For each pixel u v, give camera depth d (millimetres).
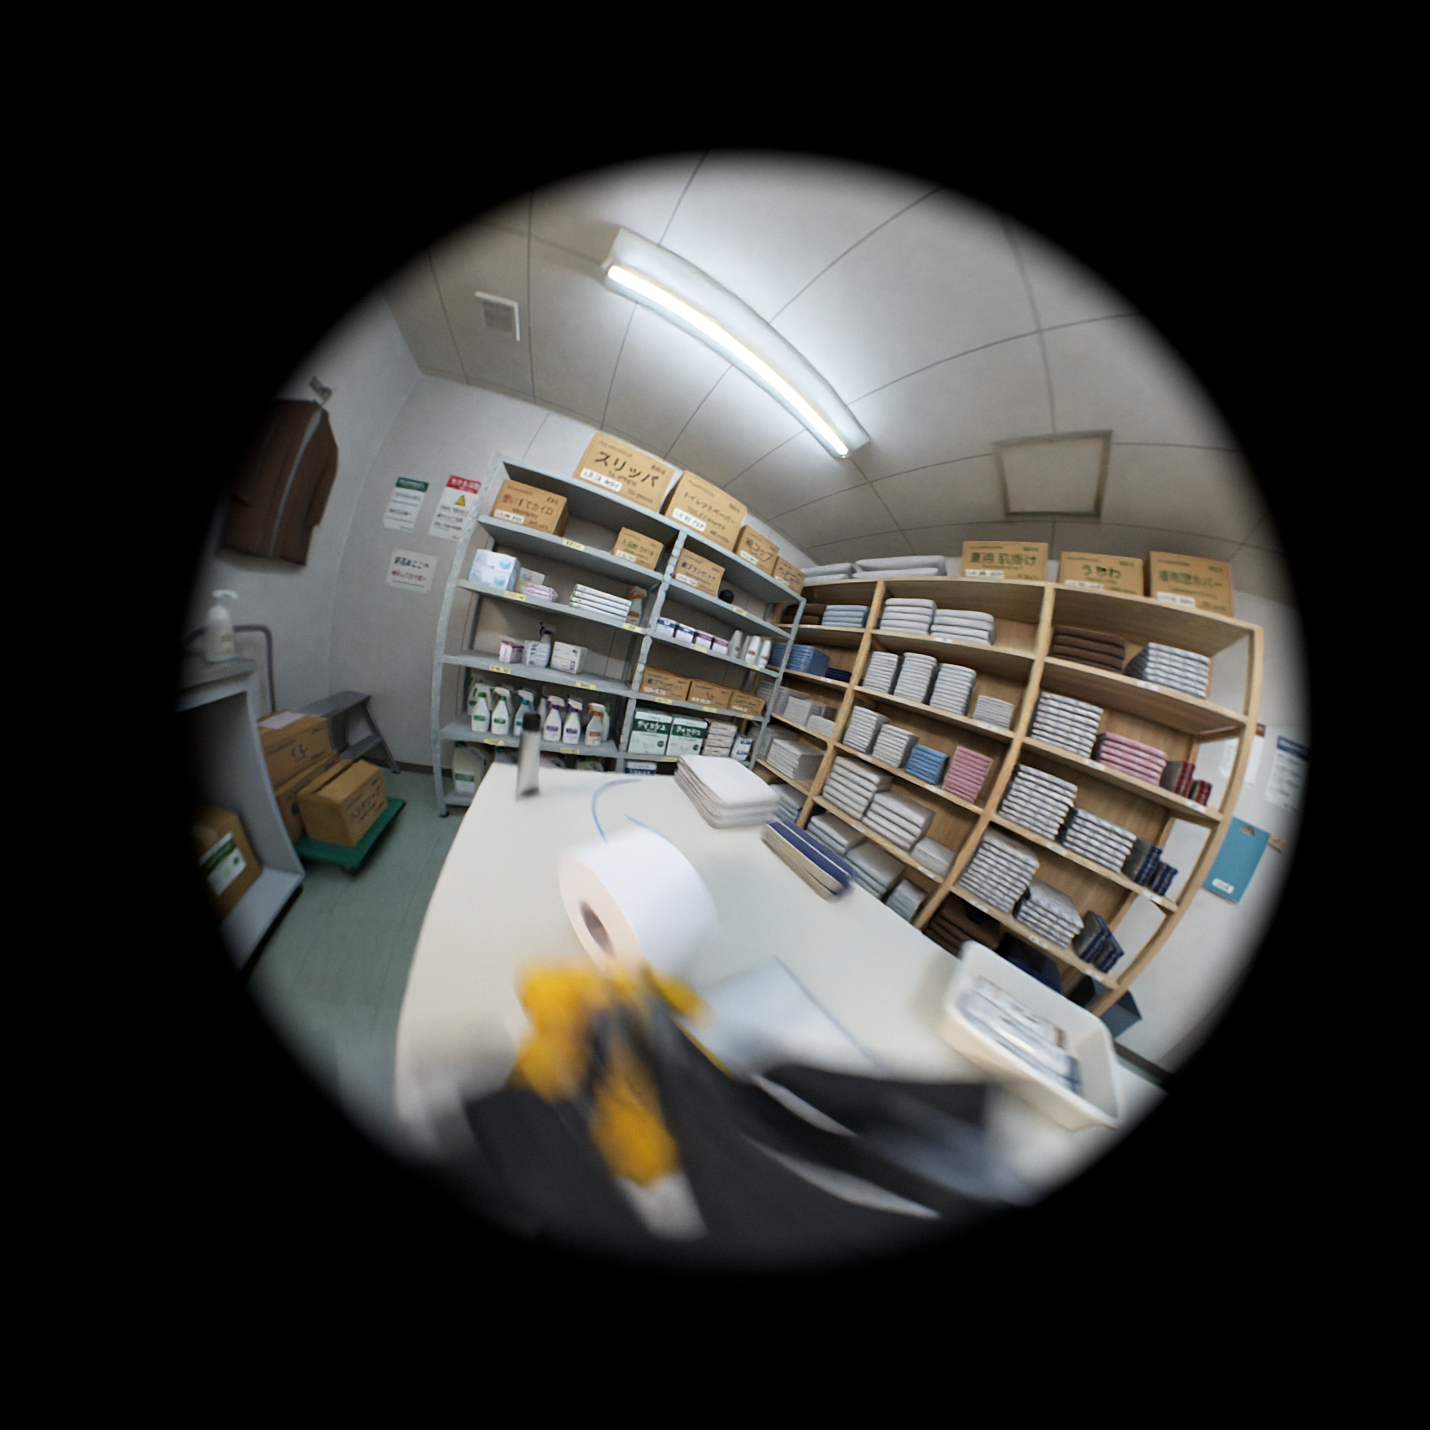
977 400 373
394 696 796
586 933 174
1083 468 315
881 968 233
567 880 183
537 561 1109
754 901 325
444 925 122
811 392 607
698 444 1076
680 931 159
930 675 1148
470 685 1080
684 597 1456
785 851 436
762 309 310
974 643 939
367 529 443
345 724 582
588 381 615
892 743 1252
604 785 496
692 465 1273
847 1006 181
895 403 546
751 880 368
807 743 2170
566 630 1335
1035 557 707
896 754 1224
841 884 347
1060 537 655
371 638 638
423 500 595
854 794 1393
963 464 664
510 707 1089
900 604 1308
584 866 162
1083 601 571
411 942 324
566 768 1563
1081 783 688
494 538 841
